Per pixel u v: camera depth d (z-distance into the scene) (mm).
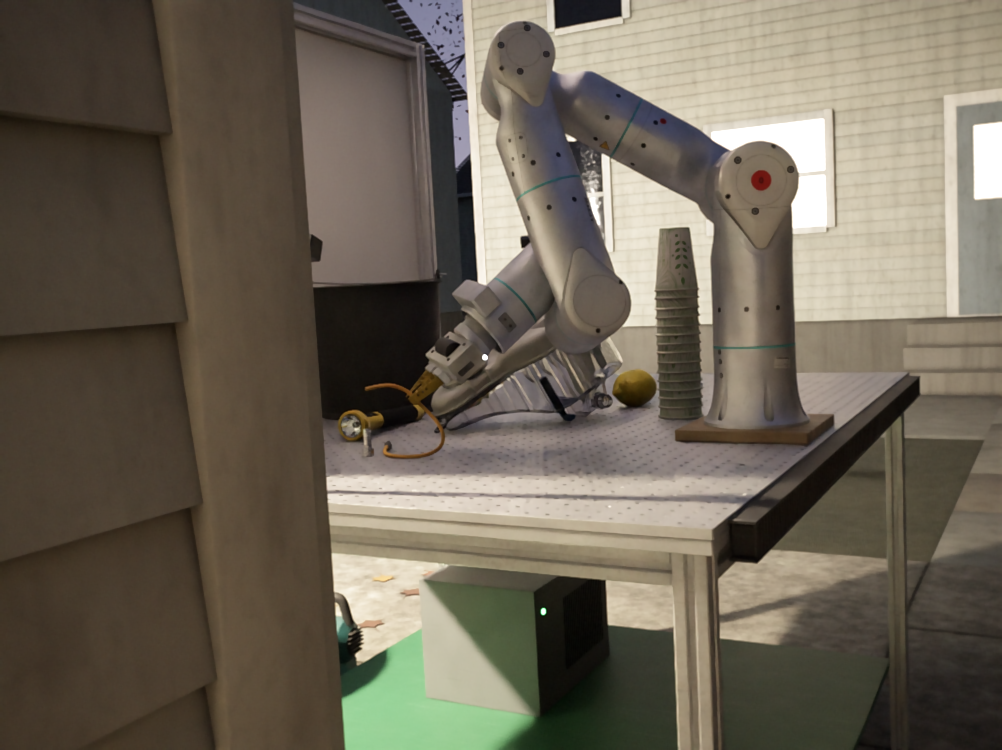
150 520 619
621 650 2590
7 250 529
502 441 1653
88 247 573
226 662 651
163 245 620
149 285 608
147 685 605
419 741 2132
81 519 564
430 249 2909
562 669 2315
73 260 563
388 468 1460
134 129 600
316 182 2525
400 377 2026
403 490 1294
